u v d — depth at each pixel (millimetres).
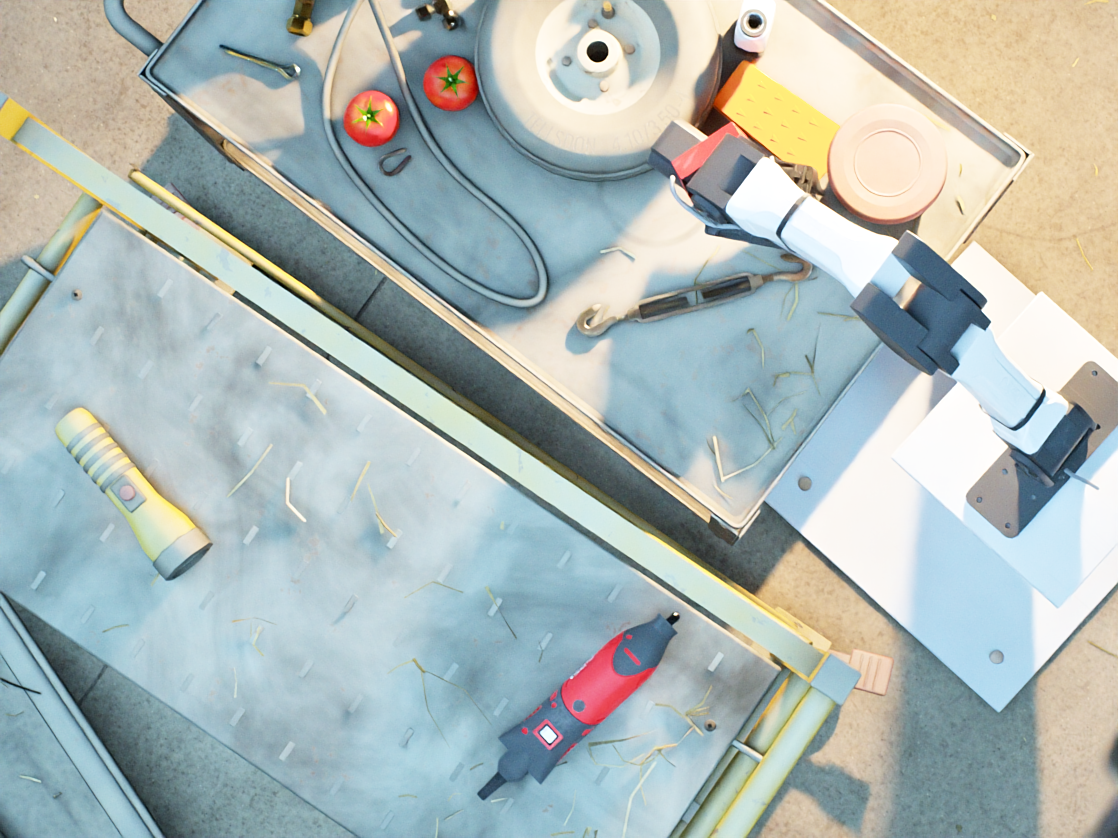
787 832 4084
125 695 4128
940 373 4097
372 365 2760
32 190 4170
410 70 3412
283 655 3166
